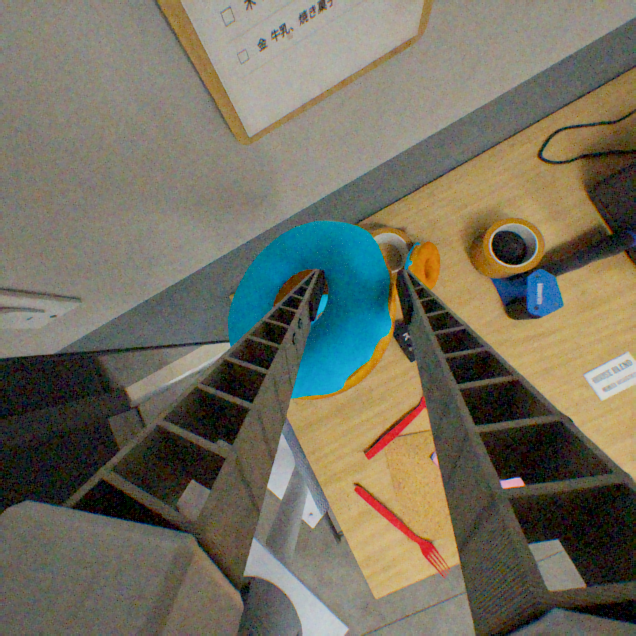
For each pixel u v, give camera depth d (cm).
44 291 28.8
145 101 17.1
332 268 11.6
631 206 44.2
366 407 52.3
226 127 21.5
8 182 17.5
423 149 40.7
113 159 19.4
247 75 16.6
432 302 8.8
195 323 65.6
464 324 7.2
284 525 88.6
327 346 10.1
